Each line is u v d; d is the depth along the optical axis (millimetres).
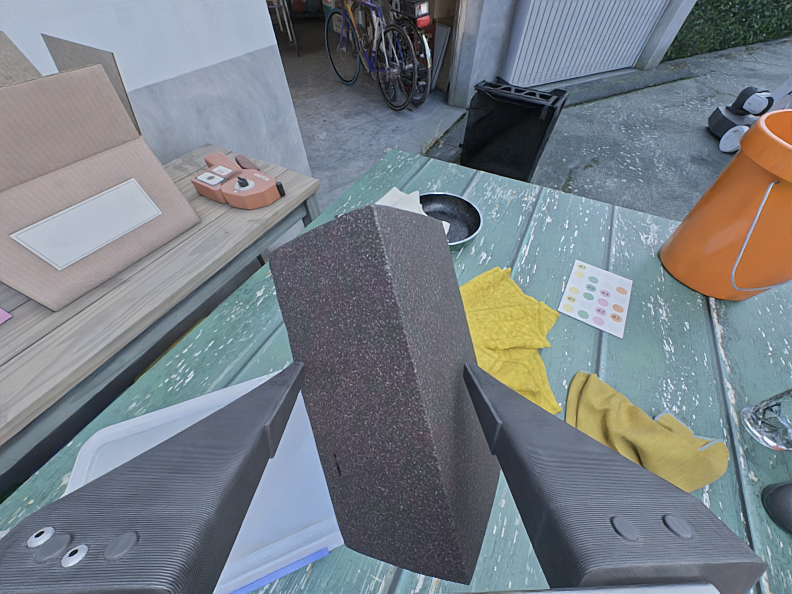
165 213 578
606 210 766
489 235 702
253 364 494
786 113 489
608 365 497
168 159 830
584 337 531
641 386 475
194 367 490
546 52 3210
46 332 474
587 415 436
